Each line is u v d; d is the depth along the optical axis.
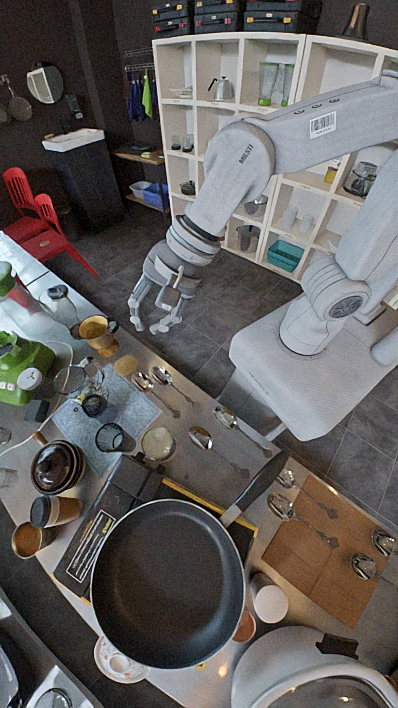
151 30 1.416
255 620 0.373
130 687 0.663
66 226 2.311
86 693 0.546
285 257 1.982
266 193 1.944
